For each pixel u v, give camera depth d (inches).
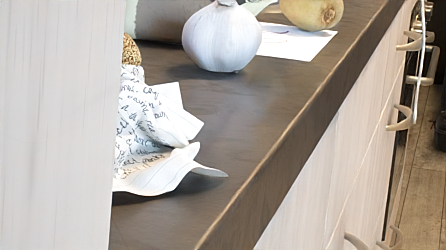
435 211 145.74
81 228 10.49
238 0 31.45
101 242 11.21
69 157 9.86
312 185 30.27
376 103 53.97
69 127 9.75
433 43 235.36
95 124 10.47
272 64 29.76
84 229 10.59
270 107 24.38
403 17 69.35
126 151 17.72
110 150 11.07
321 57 31.65
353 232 50.39
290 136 22.53
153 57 29.09
